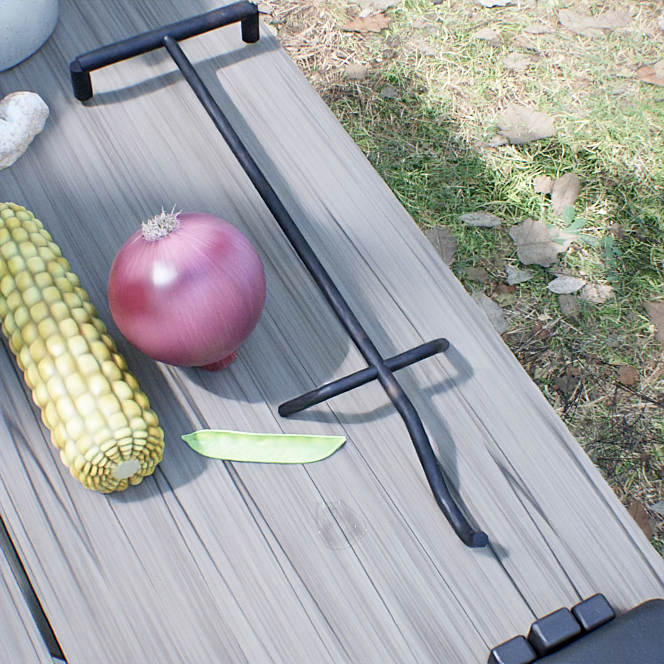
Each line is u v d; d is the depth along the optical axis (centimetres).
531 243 176.8
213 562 64.2
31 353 66.5
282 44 199.2
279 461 67.2
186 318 63.7
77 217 76.7
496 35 200.7
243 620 62.4
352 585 63.5
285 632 62.0
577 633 58.9
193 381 70.2
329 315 72.7
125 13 87.0
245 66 84.0
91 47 85.1
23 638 61.7
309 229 76.2
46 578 63.5
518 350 166.8
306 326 72.3
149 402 69.4
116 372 65.4
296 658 61.3
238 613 62.6
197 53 84.7
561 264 175.0
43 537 64.8
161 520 65.5
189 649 61.5
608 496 66.2
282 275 74.3
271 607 62.8
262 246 75.5
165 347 64.7
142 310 64.0
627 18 203.4
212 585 63.4
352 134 188.3
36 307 67.4
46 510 65.7
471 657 61.3
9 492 66.3
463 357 71.1
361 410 69.2
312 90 82.7
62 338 66.3
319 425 68.7
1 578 63.5
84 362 65.2
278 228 76.2
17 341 67.6
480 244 176.8
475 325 72.3
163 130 80.7
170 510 65.8
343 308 68.8
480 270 174.1
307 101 82.1
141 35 80.5
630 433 159.8
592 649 57.8
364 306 73.1
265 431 68.5
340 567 64.0
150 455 64.8
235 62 84.2
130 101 82.2
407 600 63.0
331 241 75.7
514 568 64.0
